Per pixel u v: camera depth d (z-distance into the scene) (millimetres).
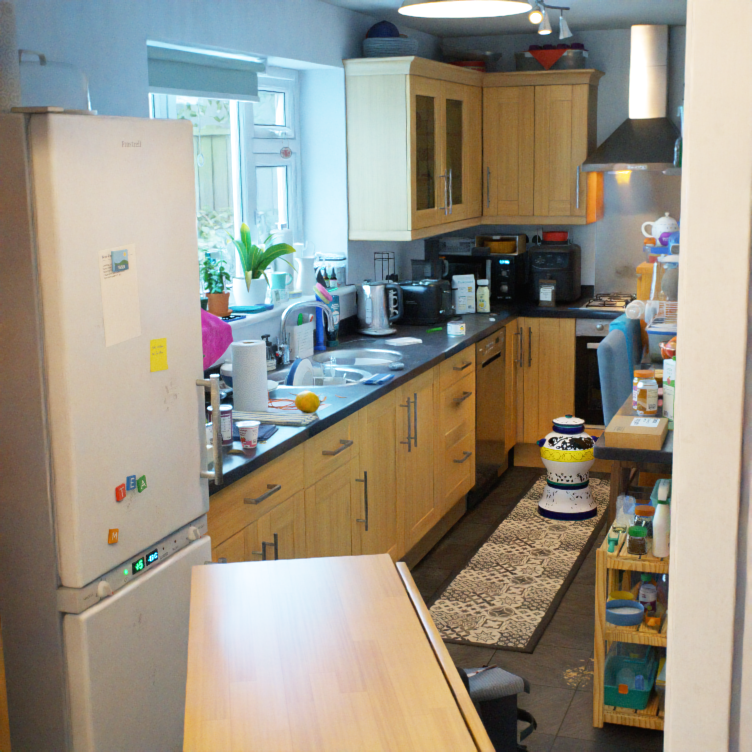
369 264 6001
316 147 5657
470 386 5663
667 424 3628
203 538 3066
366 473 4214
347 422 4131
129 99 3816
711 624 1273
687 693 1296
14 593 2597
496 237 6786
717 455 1239
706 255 1206
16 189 2407
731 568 1255
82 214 2470
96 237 2523
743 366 1214
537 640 4326
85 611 2580
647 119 6511
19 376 2488
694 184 1198
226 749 1655
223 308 4690
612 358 4635
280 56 4880
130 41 3805
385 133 5547
